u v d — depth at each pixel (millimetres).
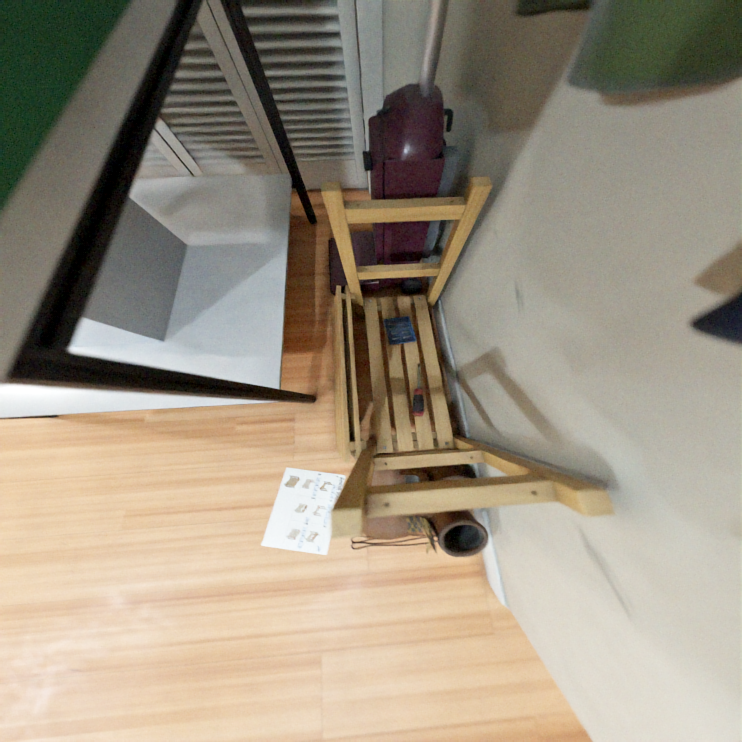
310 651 605
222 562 664
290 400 591
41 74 163
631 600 261
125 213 574
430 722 565
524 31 329
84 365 186
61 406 587
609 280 248
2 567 655
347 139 954
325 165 1041
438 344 896
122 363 213
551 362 344
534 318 371
